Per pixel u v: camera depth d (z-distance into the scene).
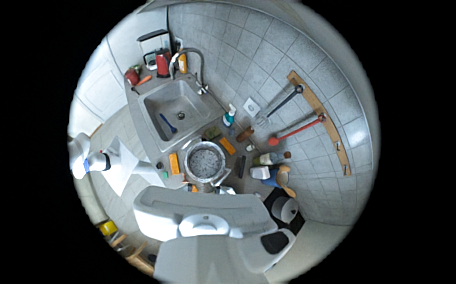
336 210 0.258
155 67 0.656
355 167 0.154
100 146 0.967
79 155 0.116
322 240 0.244
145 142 0.487
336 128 0.199
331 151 0.244
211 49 0.418
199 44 0.448
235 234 0.085
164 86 0.633
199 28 0.351
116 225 0.628
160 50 0.478
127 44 0.362
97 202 0.564
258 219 0.098
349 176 0.184
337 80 0.132
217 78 0.545
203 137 0.584
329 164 0.267
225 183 0.527
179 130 0.730
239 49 0.315
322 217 0.376
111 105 1.052
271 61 0.262
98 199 0.631
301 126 0.317
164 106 0.762
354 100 0.109
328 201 0.311
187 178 0.489
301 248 0.326
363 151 0.116
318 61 0.148
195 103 0.767
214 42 0.370
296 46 0.167
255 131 0.568
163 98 0.714
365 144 0.105
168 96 0.737
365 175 0.102
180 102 0.810
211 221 0.088
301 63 0.193
